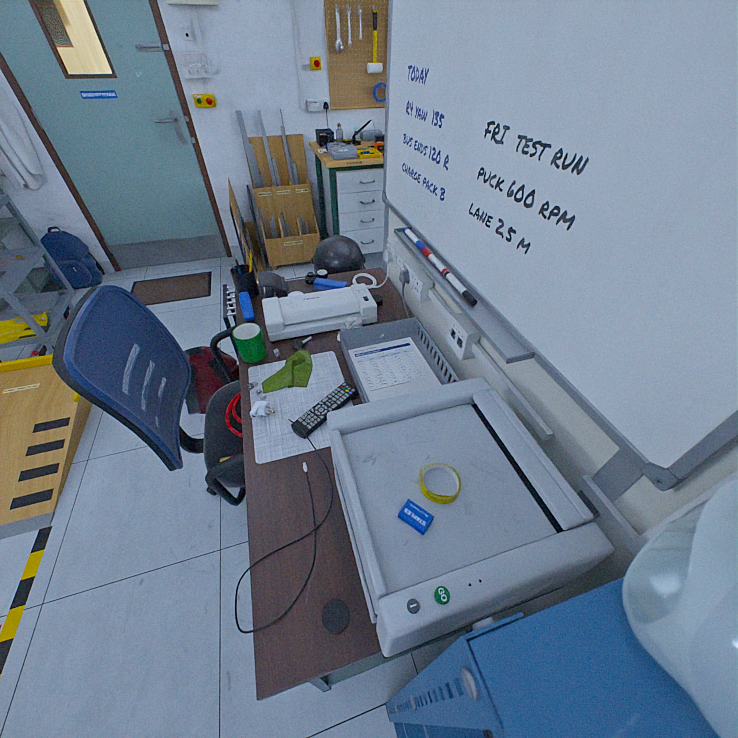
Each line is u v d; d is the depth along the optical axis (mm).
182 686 1073
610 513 551
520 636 206
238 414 1278
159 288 2711
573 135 483
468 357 879
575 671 195
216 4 2021
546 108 516
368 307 1113
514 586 447
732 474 380
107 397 774
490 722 188
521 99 557
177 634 1165
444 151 803
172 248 2919
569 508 514
